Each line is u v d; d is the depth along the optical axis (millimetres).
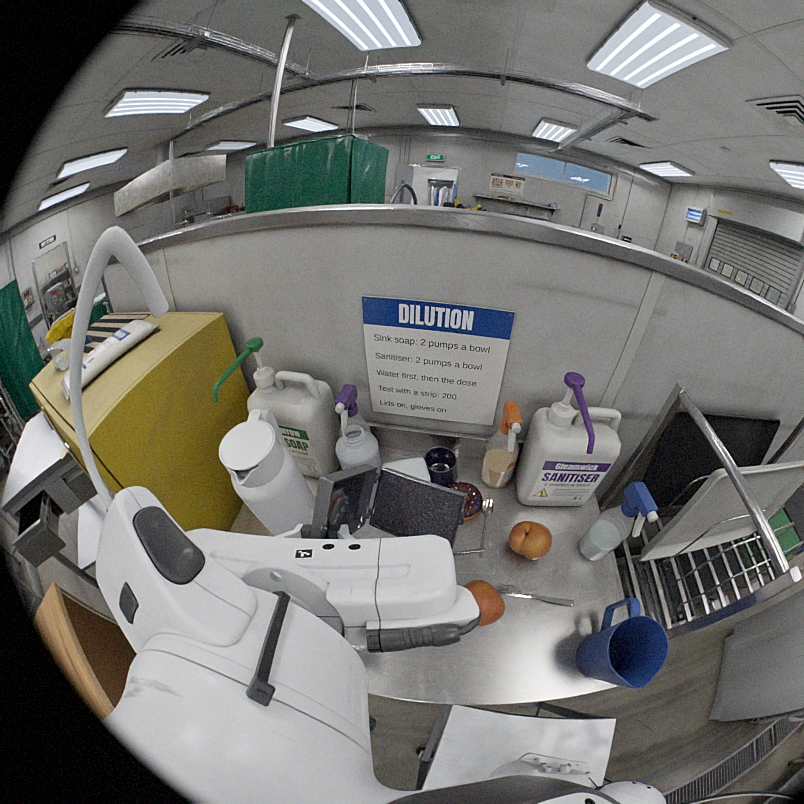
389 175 5068
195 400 417
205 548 105
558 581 513
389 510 264
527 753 249
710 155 2410
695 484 806
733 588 563
